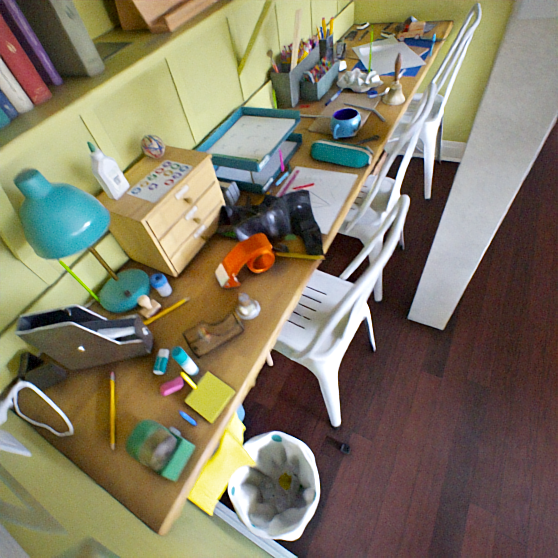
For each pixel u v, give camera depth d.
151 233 0.773
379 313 1.578
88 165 0.811
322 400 1.374
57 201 0.567
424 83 1.943
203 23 0.674
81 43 0.542
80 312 0.678
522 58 0.679
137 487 0.596
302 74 1.378
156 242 0.795
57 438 0.678
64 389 0.746
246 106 1.258
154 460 0.523
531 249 1.653
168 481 0.593
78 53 0.547
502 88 0.731
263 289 0.826
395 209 0.926
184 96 1.000
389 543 1.062
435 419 1.259
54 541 0.336
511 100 0.740
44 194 0.562
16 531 0.311
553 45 0.644
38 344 0.669
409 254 1.764
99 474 0.621
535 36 0.647
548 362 1.316
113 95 0.814
